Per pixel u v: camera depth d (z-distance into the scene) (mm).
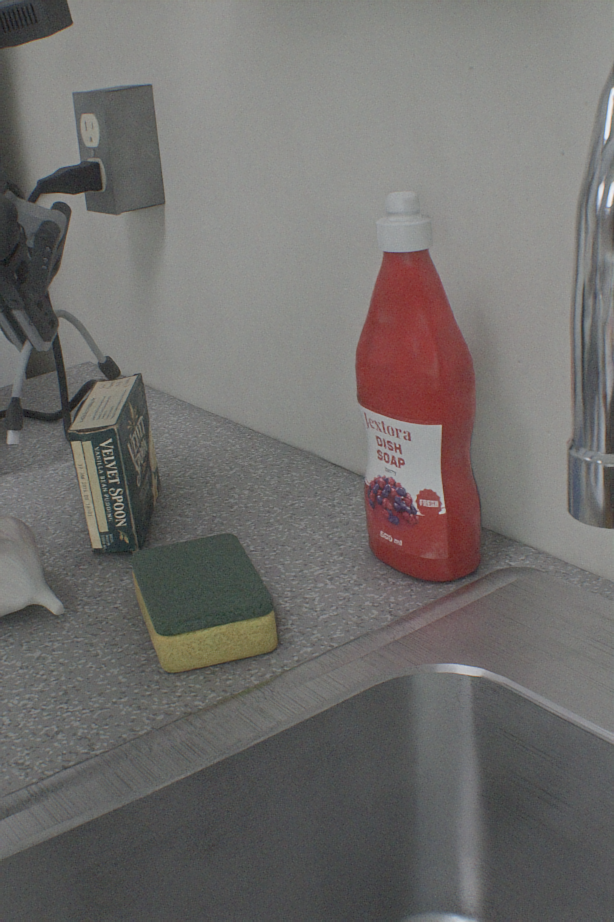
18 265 651
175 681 604
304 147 781
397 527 678
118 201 930
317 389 858
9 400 1076
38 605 694
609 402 261
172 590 631
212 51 834
